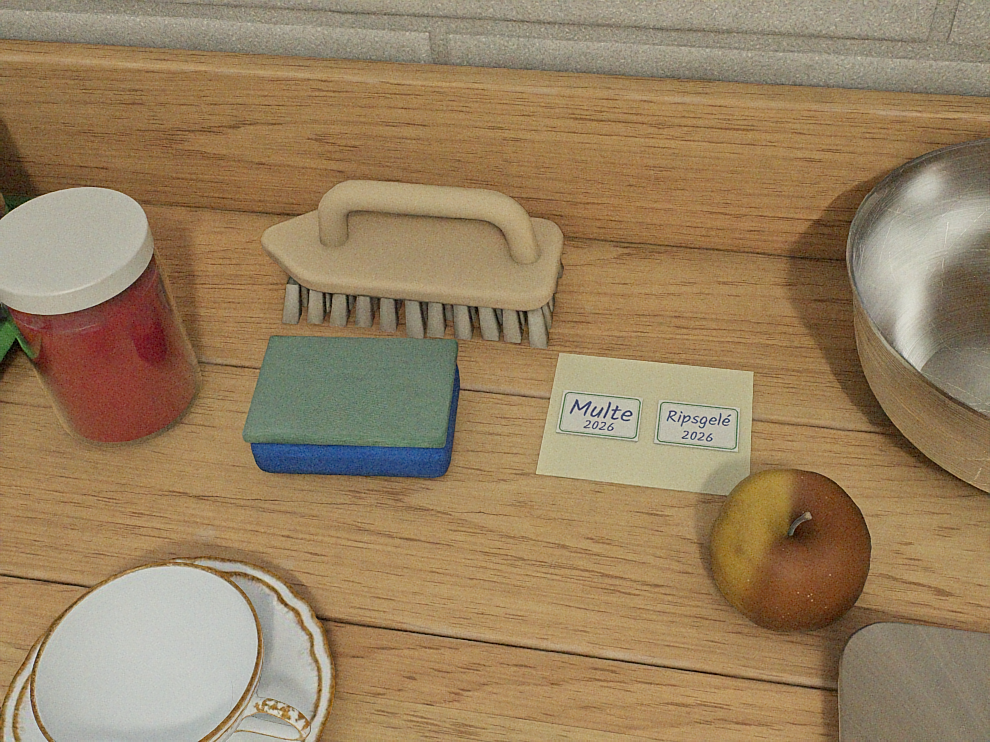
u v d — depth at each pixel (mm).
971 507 518
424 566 510
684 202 620
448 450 532
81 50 631
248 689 418
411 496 537
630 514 524
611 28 579
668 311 612
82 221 516
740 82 581
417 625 490
